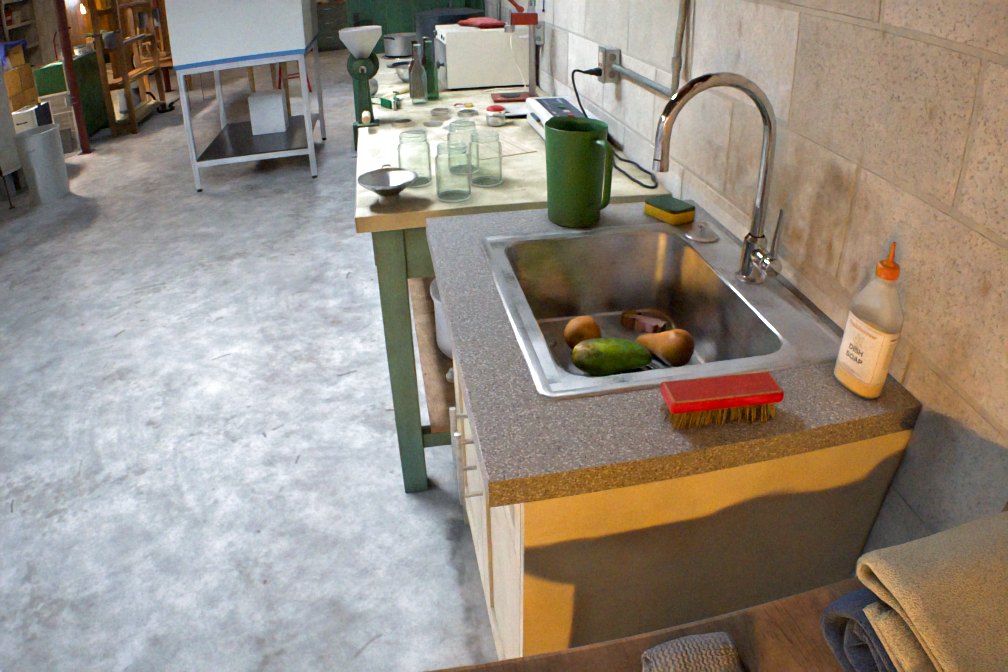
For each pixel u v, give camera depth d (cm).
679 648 56.1
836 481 86.7
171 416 229.8
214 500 194.0
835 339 97.3
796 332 99.4
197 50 399.3
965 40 65.8
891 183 84.7
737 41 119.8
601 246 133.2
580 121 135.4
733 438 79.1
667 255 134.9
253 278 325.5
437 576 171.1
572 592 87.1
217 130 613.8
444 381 207.8
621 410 84.6
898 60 78.5
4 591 156.2
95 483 198.0
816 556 95.3
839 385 87.6
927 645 44.8
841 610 55.3
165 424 225.7
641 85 171.1
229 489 198.4
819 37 94.9
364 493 198.1
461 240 131.3
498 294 111.8
